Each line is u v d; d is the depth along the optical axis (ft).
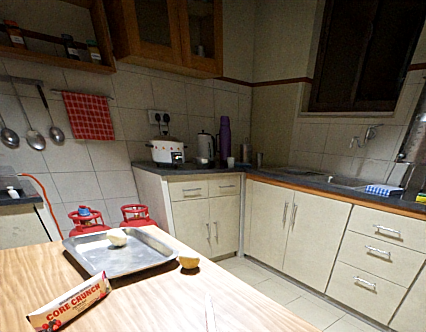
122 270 1.539
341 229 5.277
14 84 4.525
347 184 6.086
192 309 1.377
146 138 6.345
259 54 6.921
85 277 1.594
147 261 1.828
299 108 6.671
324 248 5.794
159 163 5.914
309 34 5.797
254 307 1.428
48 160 5.340
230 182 6.784
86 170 5.863
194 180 6.058
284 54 6.408
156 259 1.865
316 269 6.224
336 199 5.092
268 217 6.772
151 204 6.460
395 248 4.606
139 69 5.571
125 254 1.905
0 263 1.681
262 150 8.159
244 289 1.587
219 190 6.680
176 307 1.383
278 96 6.989
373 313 5.495
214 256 7.797
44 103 4.789
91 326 1.213
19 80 4.533
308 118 6.570
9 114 4.664
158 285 1.566
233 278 1.699
